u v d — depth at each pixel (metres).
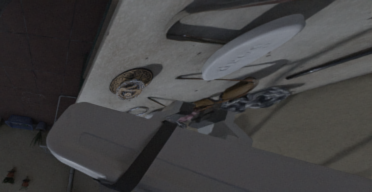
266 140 0.279
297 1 0.129
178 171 0.067
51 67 0.970
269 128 0.278
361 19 0.136
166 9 0.148
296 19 0.121
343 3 0.127
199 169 0.064
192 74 0.235
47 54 0.856
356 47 0.162
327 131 0.218
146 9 0.150
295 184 0.056
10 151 2.350
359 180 0.053
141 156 0.064
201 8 0.139
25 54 0.879
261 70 0.210
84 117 0.091
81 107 0.095
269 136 0.276
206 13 0.147
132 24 0.168
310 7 0.132
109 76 0.267
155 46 0.192
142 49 0.200
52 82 1.152
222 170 0.062
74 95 1.323
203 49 0.188
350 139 0.200
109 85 0.296
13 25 0.695
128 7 0.151
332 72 0.198
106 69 0.249
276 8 0.136
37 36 0.740
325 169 0.057
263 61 0.194
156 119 0.090
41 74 1.063
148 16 0.157
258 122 0.295
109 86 0.299
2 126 2.520
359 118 0.197
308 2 0.129
